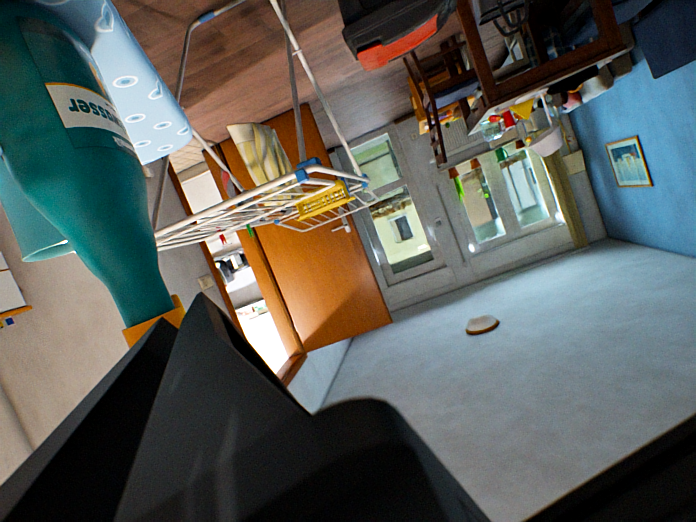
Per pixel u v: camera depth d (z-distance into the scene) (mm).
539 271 5293
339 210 3583
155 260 246
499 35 3865
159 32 1831
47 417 2237
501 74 3387
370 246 6055
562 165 5334
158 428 55
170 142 475
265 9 1970
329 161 3563
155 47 1927
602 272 4406
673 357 2554
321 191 1304
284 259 3726
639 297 3510
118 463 77
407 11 1470
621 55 3659
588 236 5635
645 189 4263
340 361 4805
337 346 4889
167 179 2775
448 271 5947
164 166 1270
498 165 5725
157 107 376
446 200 5809
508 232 5842
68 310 2122
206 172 4010
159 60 2043
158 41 1891
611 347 2921
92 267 229
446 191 5791
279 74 2743
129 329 234
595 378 2641
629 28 3525
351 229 3602
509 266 5833
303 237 3671
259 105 3151
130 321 237
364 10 1487
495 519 1903
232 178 1763
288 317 3823
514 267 5826
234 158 3645
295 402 89
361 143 5926
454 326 4529
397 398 3405
